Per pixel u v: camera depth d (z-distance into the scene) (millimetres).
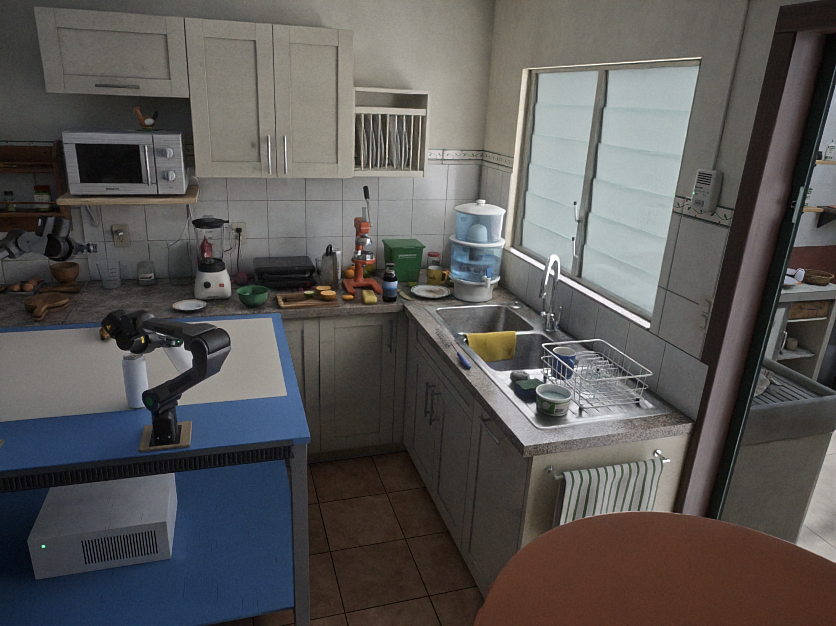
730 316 1783
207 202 3059
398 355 3028
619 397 2076
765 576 127
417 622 2233
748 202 1680
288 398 1929
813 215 4280
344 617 2239
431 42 3123
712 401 1882
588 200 2543
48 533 2019
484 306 2926
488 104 3304
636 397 2025
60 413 1777
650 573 126
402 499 2914
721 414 1914
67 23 2376
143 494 2235
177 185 2642
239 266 3216
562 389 1992
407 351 3029
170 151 2568
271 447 1665
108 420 1754
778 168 1649
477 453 2203
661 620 115
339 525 2718
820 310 3949
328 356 2916
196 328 1487
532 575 124
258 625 2188
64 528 2045
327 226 3281
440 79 3200
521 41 2903
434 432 2677
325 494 2923
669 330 2026
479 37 3185
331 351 2912
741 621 115
